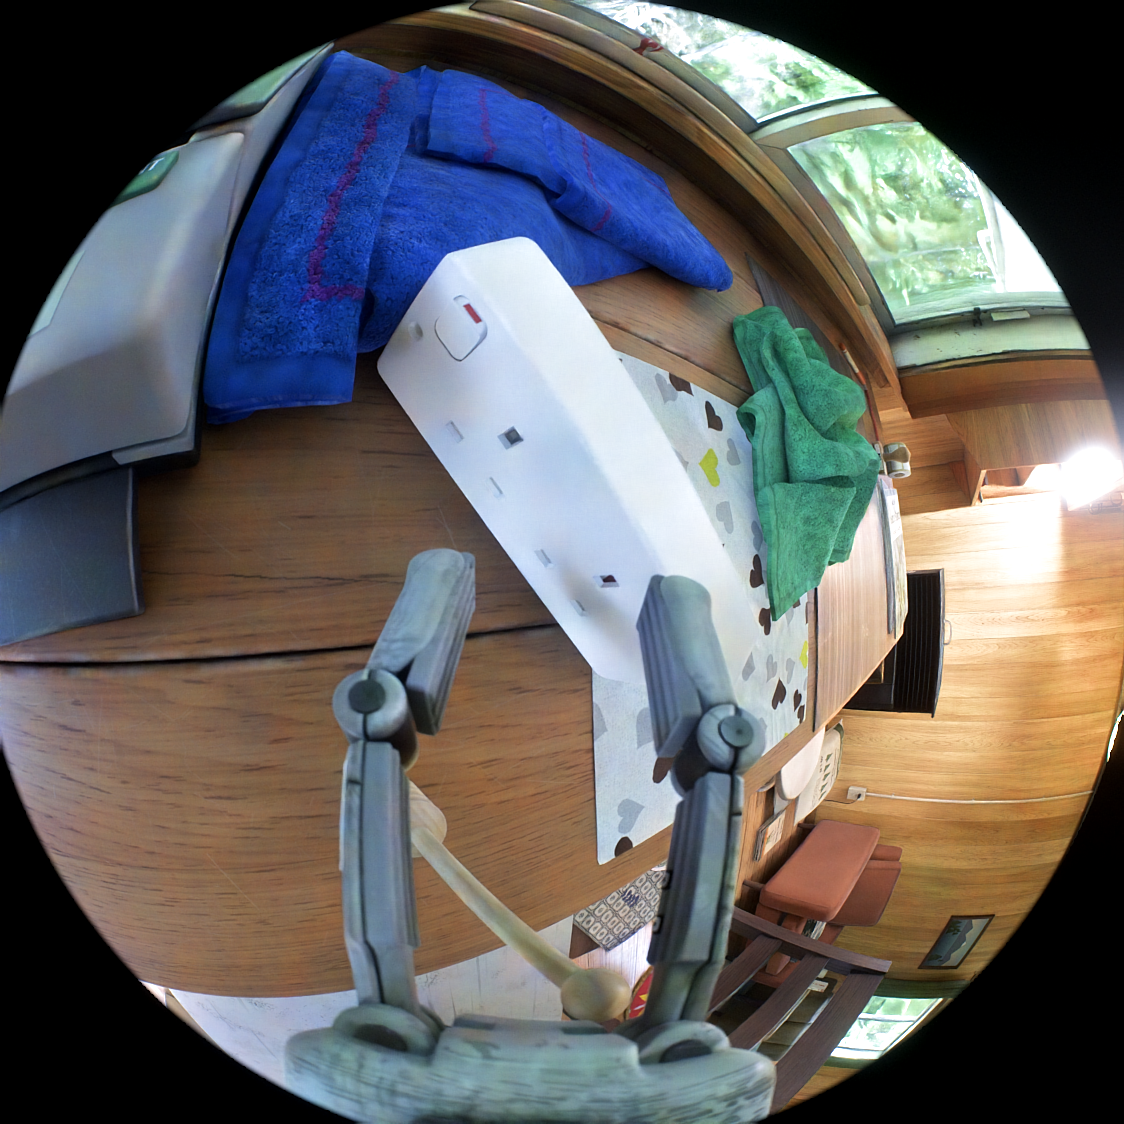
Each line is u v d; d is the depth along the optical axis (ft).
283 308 0.279
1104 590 2.044
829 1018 0.823
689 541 0.399
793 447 0.933
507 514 0.475
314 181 0.249
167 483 0.301
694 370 0.837
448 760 0.480
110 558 0.216
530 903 0.528
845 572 1.381
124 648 0.262
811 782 5.464
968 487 4.683
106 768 0.219
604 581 0.472
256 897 0.304
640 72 0.495
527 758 0.545
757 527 0.938
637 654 0.501
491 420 0.383
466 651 0.505
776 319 0.954
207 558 0.332
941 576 3.905
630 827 0.653
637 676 0.538
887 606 2.018
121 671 0.258
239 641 0.350
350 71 0.165
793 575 1.026
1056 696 2.990
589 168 0.585
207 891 0.265
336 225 0.281
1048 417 1.642
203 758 0.307
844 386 1.030
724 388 0.910
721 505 0.845
